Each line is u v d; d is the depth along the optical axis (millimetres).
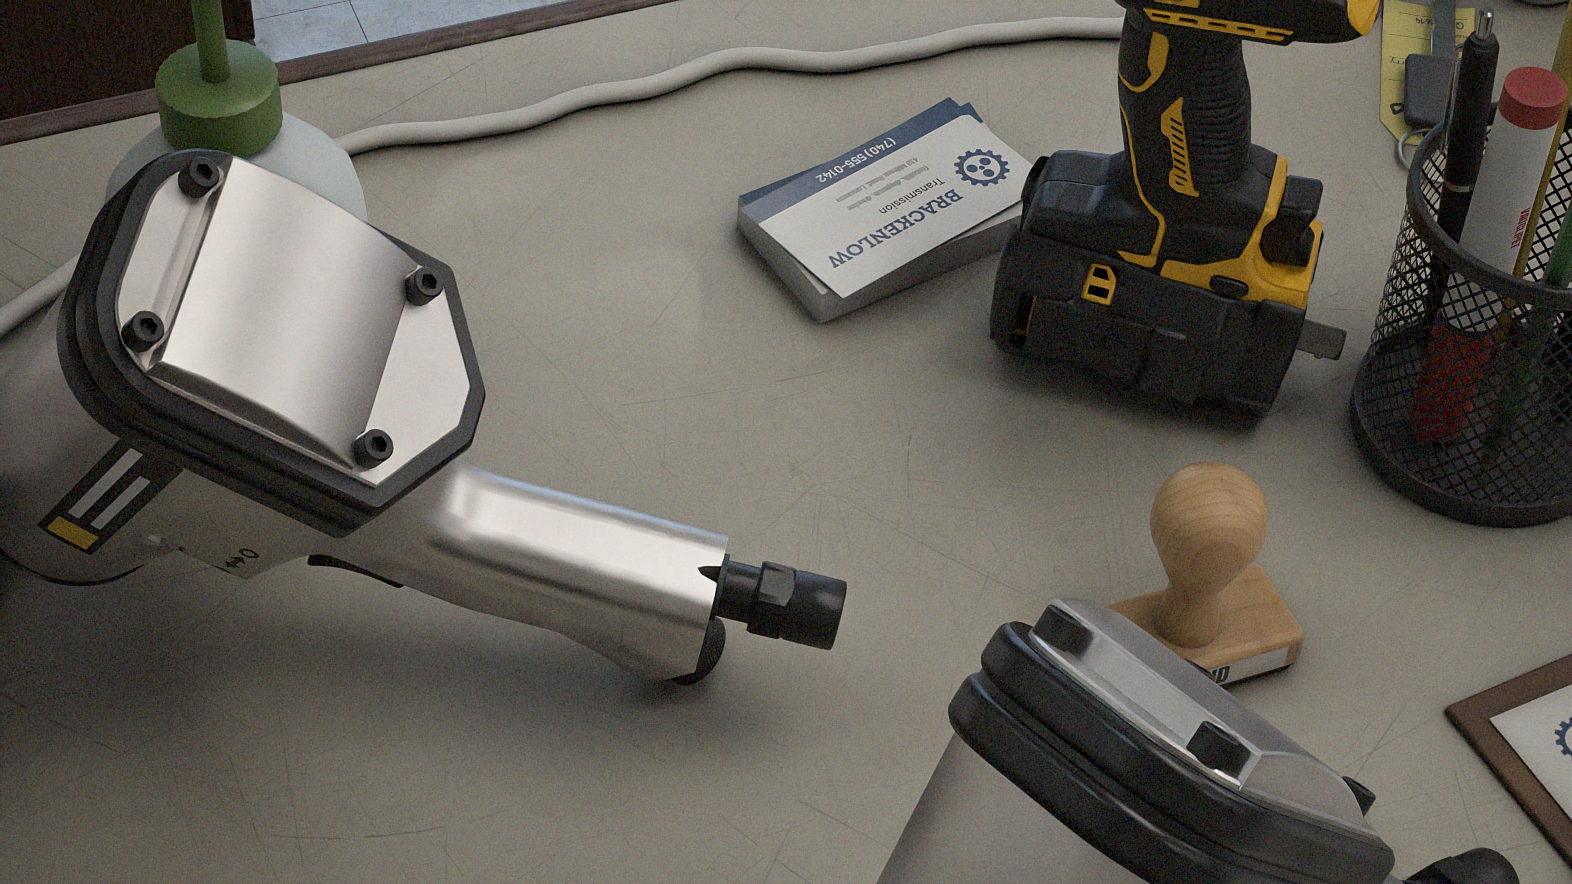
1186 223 847
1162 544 783
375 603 836
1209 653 813
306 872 773
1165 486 784
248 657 821
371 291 711
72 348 685
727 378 902
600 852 781
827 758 805
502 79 993
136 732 802
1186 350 867
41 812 783
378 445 701
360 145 961
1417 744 816
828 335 916
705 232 946
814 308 919
